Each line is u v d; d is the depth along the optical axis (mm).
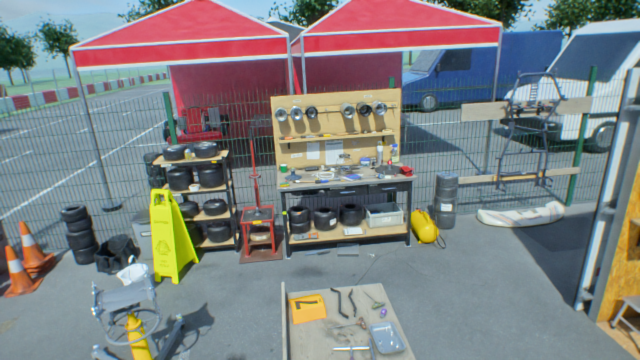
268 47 5106
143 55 4983
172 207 3597
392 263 3810
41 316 3282
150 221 3944
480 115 4261
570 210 4739
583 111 4370
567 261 3651
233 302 3344
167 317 3192
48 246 4345
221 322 3097
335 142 4205
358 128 4175
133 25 5590
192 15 6153
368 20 5798
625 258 2635
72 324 3160
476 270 3603
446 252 3951
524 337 2743
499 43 5373
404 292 3345
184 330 3026
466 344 2716
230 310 3239
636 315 2848
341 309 1965
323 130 4144
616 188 2608
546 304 3073
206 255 4174
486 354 2615
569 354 2563
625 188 2480
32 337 3025
